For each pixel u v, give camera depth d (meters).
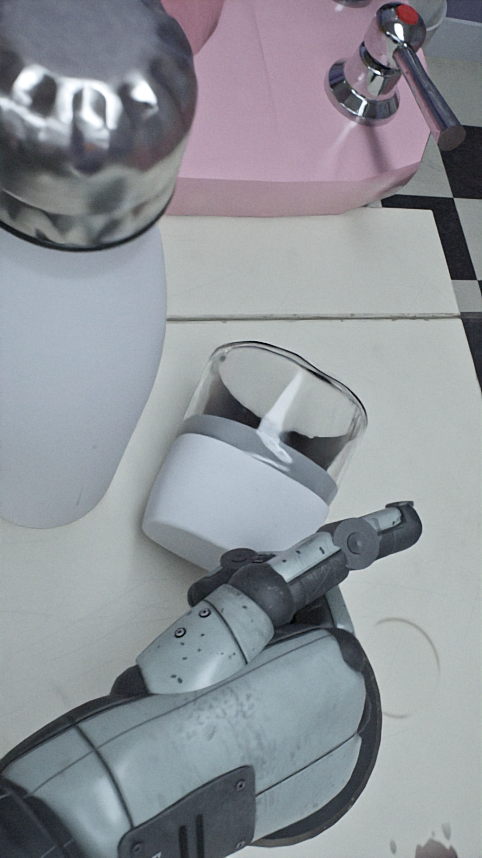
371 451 0.405
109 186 0.119
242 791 0.181
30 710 0.312
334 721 0.195
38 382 0.178
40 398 0.184
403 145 0.442
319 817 0.327
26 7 0.110
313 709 0.189
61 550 0.338
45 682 0.317
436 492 0.409
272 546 0.289
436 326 0.448
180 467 0.296
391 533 0.224
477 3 1.726
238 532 0.286
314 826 0.325
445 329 0.450
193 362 0.390
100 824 0.161
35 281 0.149
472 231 1.690
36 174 0.115
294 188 0.411
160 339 0.199
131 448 0.364
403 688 0.365
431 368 0.436
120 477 0.357
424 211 0.478
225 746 0.178
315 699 0.190
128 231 0.136
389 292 0.446
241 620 0.195
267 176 0.401
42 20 0.110
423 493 0.406
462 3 1.719
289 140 0.416
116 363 0.181
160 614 0.341
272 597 0.203
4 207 0.127
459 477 0.417
